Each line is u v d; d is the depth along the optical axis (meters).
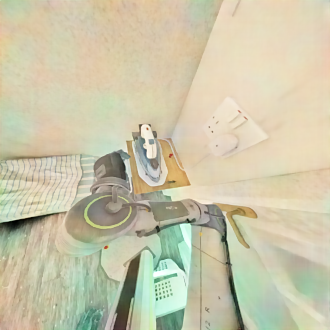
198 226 0.260
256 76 0.129
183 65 0.216
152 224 0.123
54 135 0.359
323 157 0.095
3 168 0.378
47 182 0.374
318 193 0.094
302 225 0.167
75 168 0.411
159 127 0.410
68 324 0.718
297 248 0.184
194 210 0.211
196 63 0.216
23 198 0.342
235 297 0.151
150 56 0.193
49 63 0.180
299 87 0.099
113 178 0.151
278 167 0.128
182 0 0.141
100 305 0.775
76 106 0.267
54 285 0.794
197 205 0.233
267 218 0.217
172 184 0.390
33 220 0.966
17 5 0.126
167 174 0.408
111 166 0.183
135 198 1.171
